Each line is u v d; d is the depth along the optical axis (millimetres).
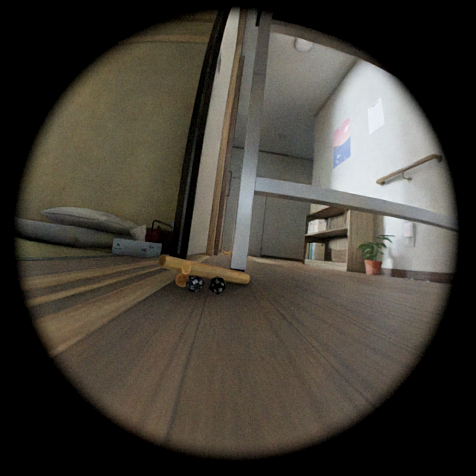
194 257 765
